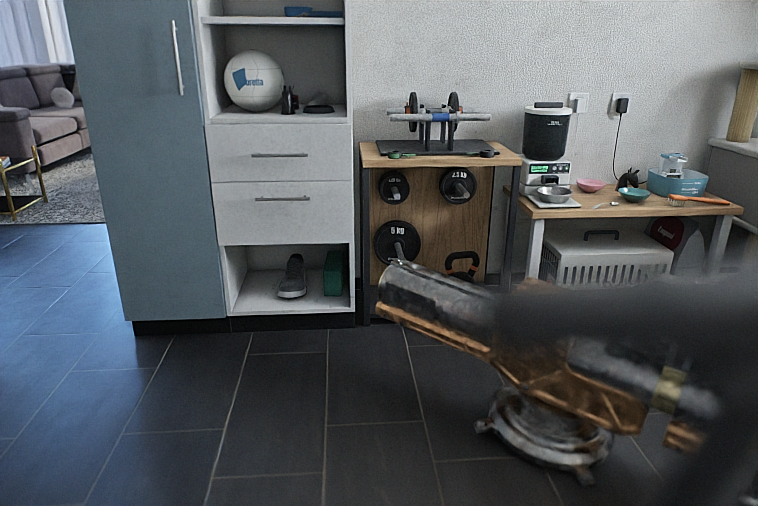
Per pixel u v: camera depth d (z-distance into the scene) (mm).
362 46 2165
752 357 212
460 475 1470
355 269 2524
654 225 2443
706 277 219
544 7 2167
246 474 1468
